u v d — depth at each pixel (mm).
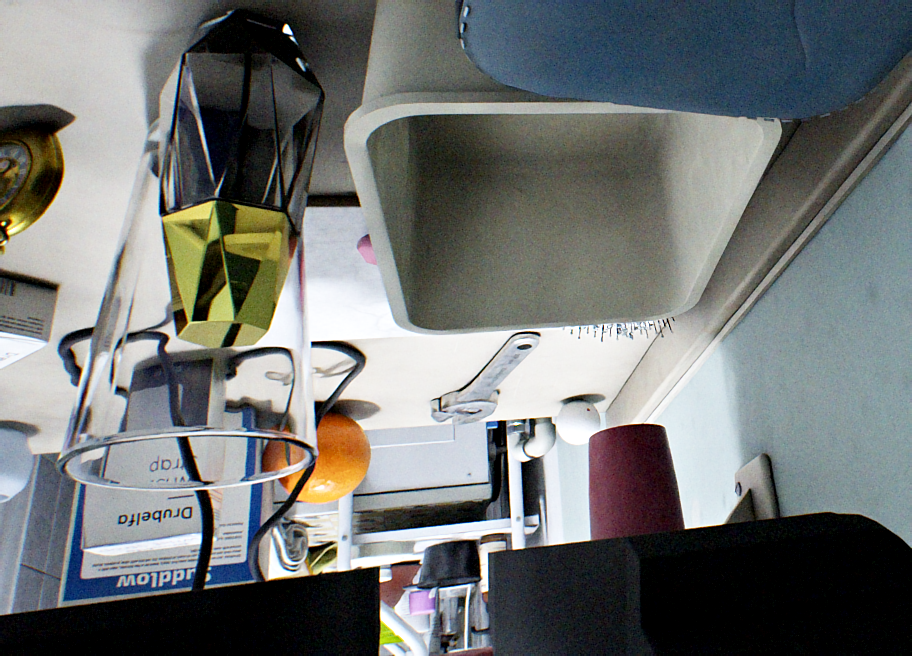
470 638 2935
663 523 523
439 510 1437
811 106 252
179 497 597
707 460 680
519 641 123
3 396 654
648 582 81
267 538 726
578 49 212
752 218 547
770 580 84
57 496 2759
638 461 536
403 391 786
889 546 88
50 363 614
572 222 467
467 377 779
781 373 547
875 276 438
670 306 457
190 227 303
